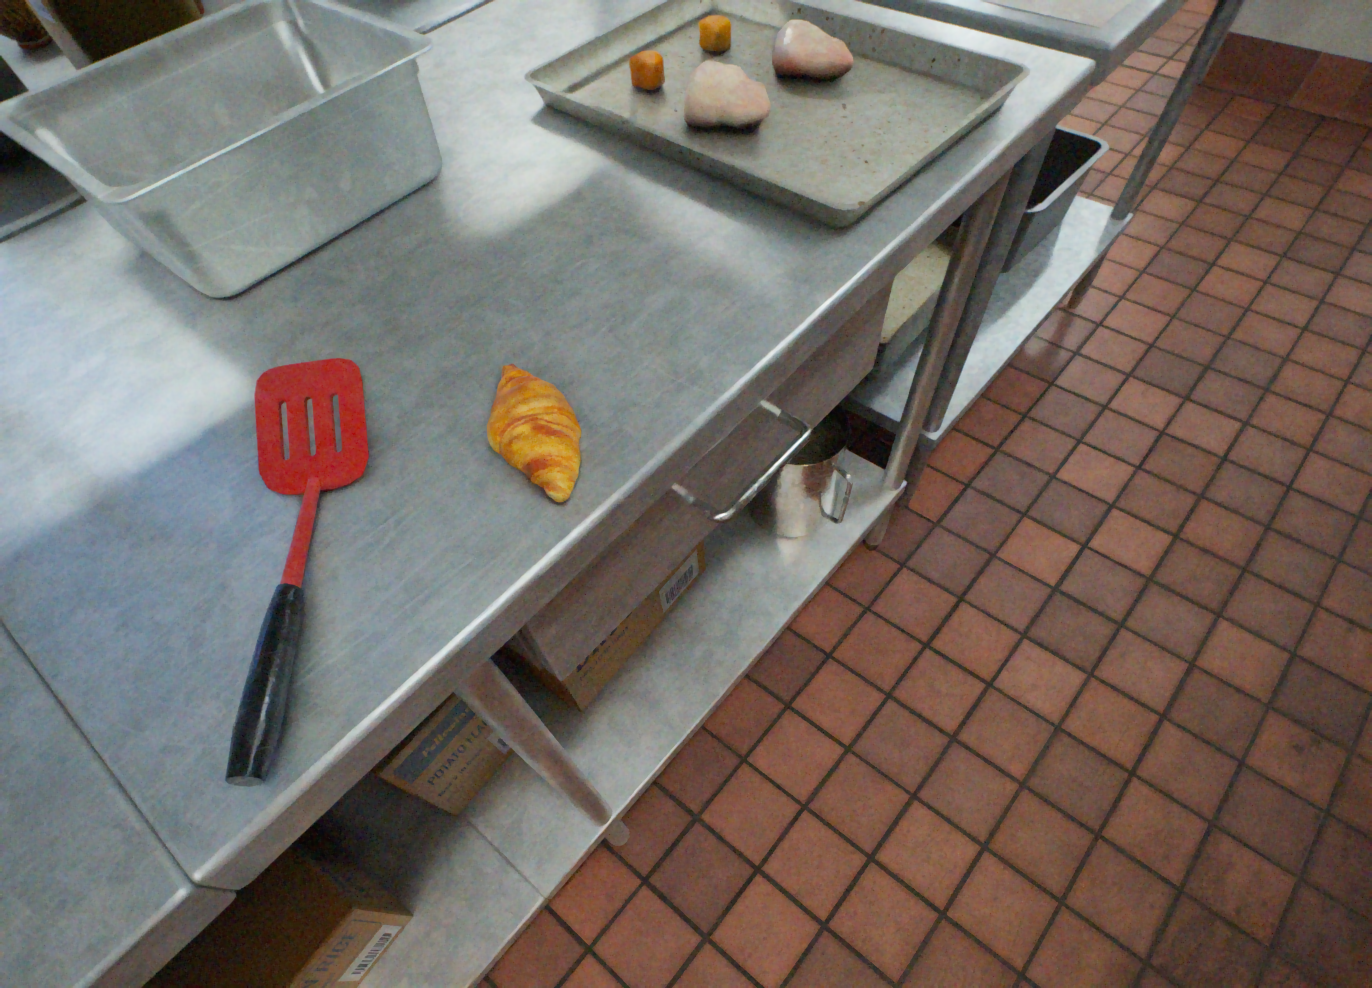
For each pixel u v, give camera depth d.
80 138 0.588
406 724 0.397
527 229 0.598
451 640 0.394
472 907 0.963
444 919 0.958
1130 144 2.225
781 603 1.182
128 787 0.361
